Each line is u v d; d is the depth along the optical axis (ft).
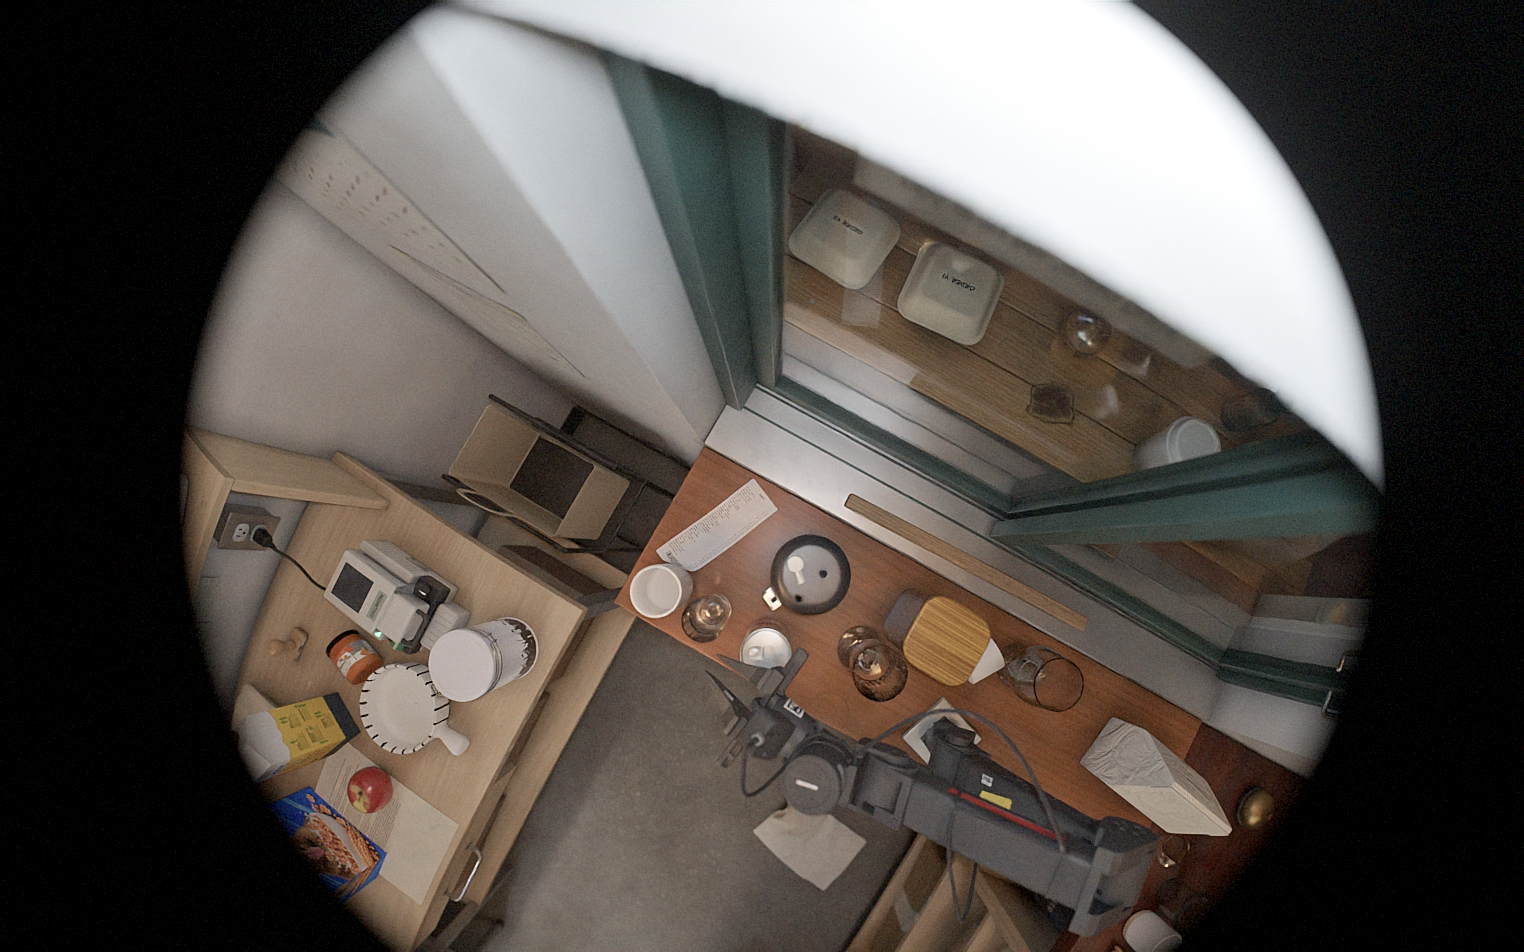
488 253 1.294
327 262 2.369
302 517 2.957
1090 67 0.237
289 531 2.931
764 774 5.619
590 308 1.305
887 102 0.331
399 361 3.190
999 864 1.510
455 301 2.644
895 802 1.790
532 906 5.422
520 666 2.689
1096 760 2.562
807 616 2.750
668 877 5.482
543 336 2.189
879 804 1.791
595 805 5.567
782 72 0.348
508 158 0.721
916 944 4.322
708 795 5.590
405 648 2.693
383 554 2.699
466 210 1.032
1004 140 0.312
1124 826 1.533
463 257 1.464
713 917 5.433
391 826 2.754
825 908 5.450
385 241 1.952
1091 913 1.417
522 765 4.847
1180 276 0.330
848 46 0.303
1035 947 3.062
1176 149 0.251
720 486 2.823
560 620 2.902
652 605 2.617
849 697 2.706
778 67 0.345
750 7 0.305
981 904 4.364
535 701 2.893
